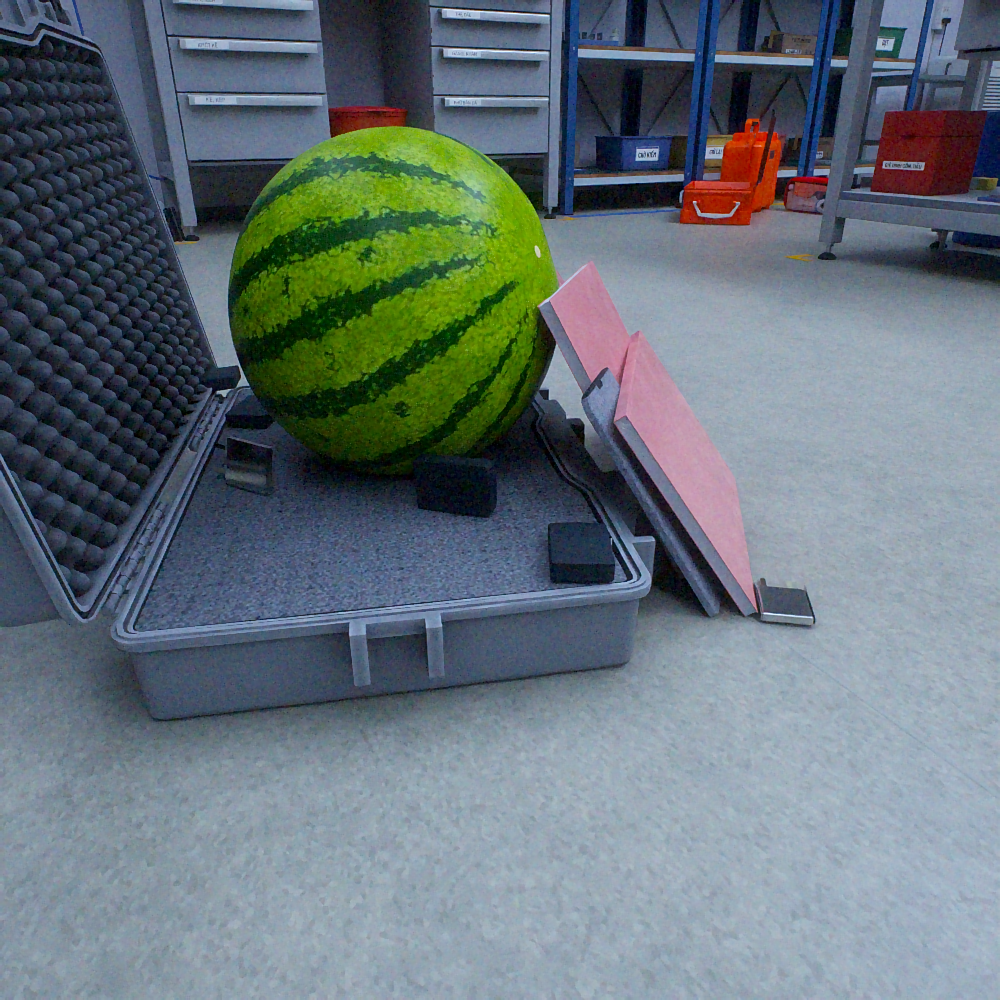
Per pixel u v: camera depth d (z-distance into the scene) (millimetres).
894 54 3387
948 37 3966
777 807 390
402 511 550
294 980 312
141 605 444
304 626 424
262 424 698
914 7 3795
